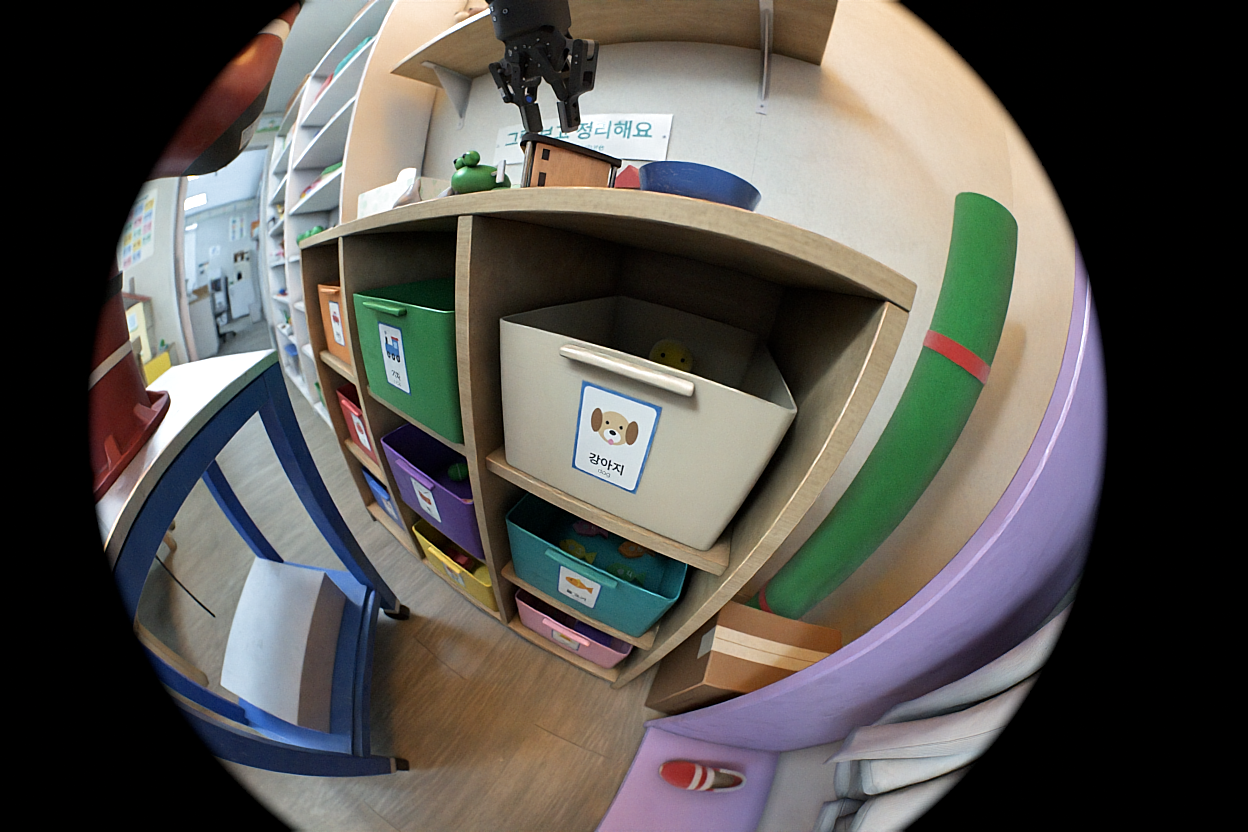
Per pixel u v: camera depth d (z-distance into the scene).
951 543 0.243
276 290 1.116
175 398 0.094
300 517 0.683
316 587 0.319
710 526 0.236
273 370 0.221
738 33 0.171
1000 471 0.168
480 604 0.603
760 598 0.530
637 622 0.357
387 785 0.181
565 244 0.314
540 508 0.476
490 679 0.501
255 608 0.217
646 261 0.465
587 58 0.139
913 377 0.271
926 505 0.348
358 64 0.246
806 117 0.242
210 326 1.321
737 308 0.435
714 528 0.235
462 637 0.575
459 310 0.229
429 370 0.291
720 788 0.241
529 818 0.216
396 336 0.295
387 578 0.645
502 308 0.264
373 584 0.444
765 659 0.344
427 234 0.404
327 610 0.323
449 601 0.650
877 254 0.297
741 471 0.201
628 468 0.245
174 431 0.071
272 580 0.279
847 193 0.278
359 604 0.401
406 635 0.530
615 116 0.366
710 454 0.207
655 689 0.497
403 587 0.641
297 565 0.407
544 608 0.593
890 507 0.293
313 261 0.398
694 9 0.142
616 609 0.360
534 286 0.295
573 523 0.570
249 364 0.182
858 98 0.166
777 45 0.163
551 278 0.317
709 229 0.130
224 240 1.802
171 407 0.083
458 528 0.436
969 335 0.165
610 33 0.243
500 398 0.313
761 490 0.242
